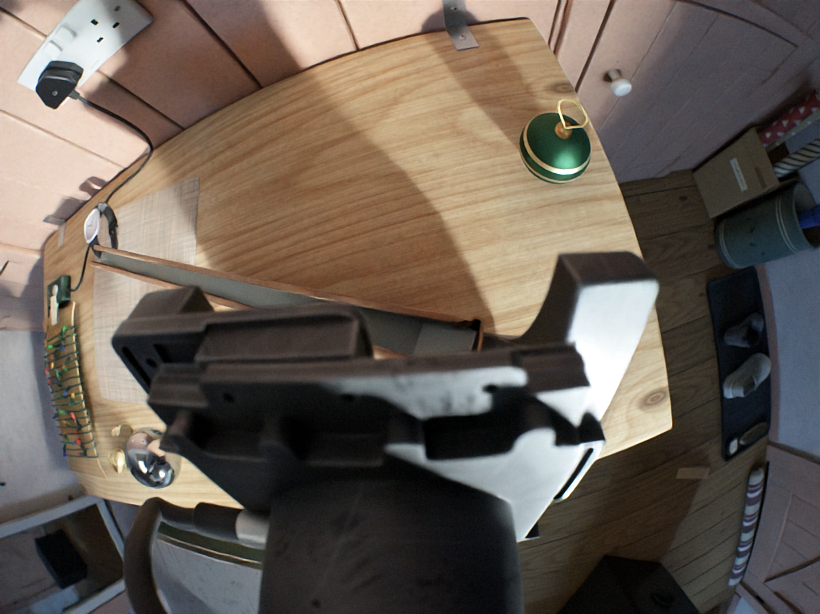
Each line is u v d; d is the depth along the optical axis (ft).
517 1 0.939
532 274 0.980
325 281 1.056
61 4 0.272
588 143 0.813
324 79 1.103
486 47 1.033
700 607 2.682
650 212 3.277
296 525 0.180
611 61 1.263
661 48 1.103
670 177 3.250
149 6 0.537
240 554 1.123
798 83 0.988
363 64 1.087
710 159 2.901
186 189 1.151
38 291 1.777
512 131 1.007
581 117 0.980
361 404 0.171
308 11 0.848
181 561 1.068
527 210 0.991
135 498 1.140
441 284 1.012
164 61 0.795
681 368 3.143
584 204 0.969
